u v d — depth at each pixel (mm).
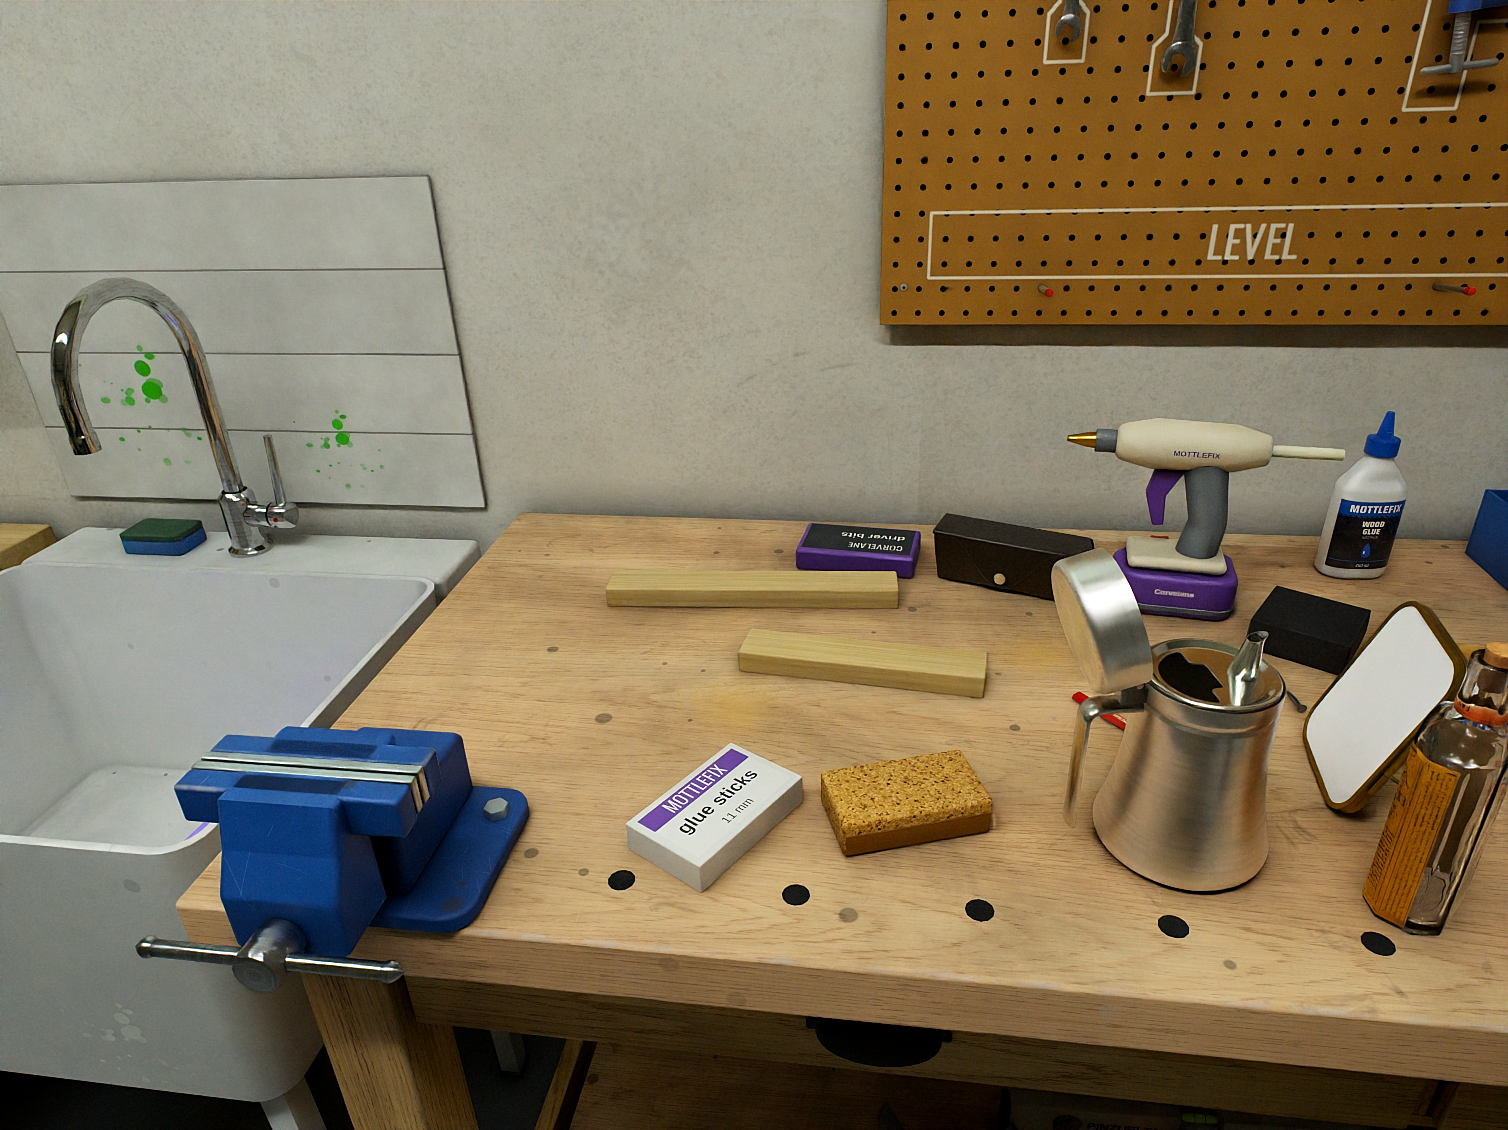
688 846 659
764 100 999
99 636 1273
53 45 1075
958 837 693
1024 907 634
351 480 1264
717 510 1218
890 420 1133
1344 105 910
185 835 1235
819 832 702
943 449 1140
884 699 847
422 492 1257
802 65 979
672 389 1154
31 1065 958
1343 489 979
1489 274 956
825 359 1111
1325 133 922
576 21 990
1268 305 998
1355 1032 561
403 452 1234
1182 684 678
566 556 1121
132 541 1248
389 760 590
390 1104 808
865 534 1086
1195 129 936
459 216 1097
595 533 1175
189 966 833
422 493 1258
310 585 1194
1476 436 1049
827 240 1052
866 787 700
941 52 937
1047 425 1110
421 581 1166
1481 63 864
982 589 1019
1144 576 944
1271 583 1010
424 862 658
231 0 1028
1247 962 590
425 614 1130
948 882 655
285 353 1195
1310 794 721
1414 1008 558
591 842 700
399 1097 802
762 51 979
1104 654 561
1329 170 935
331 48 1035
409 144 1069
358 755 596
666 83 1004
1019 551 980
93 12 1053
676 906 644
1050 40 919
